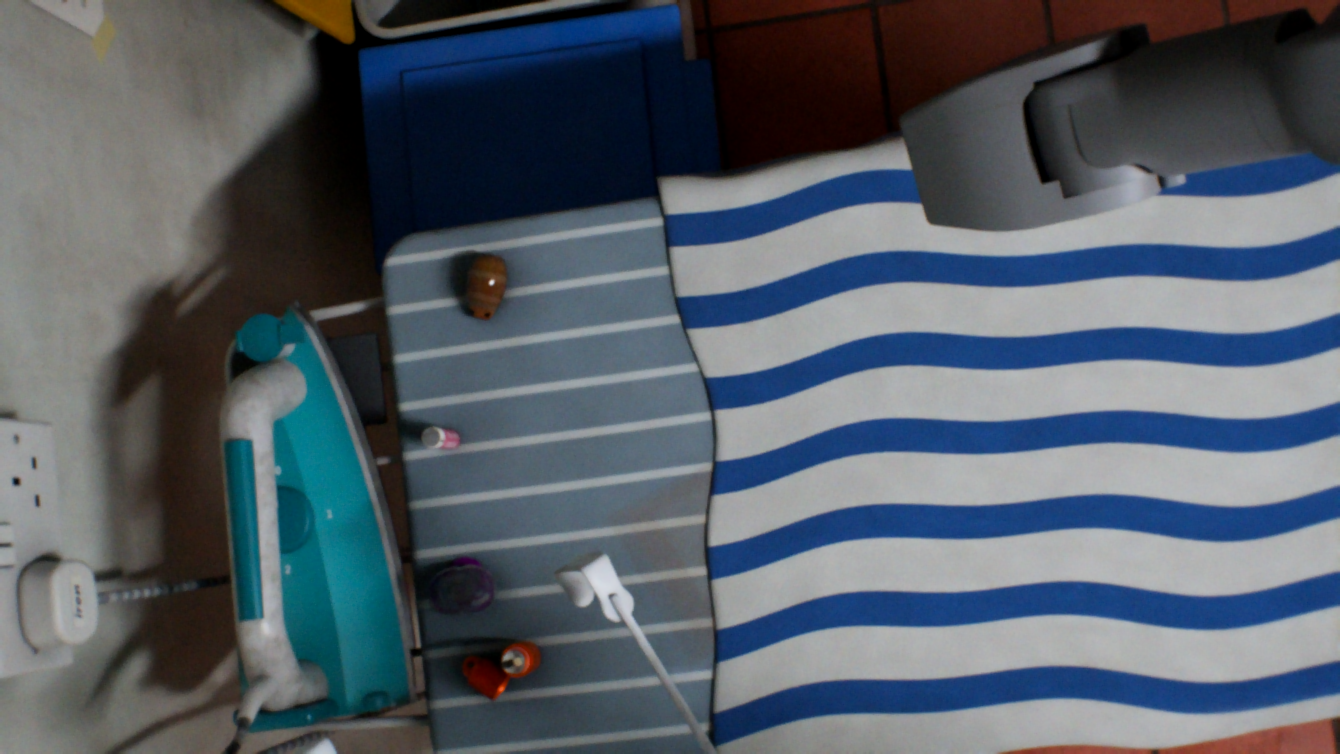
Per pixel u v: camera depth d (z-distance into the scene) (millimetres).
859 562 1145
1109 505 1124
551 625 1174
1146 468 1123
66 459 1133
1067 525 1128
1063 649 1122
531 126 1628
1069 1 2029
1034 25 2033
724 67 2084
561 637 1172
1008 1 2040
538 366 1189
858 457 1151
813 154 1184
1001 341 1143
